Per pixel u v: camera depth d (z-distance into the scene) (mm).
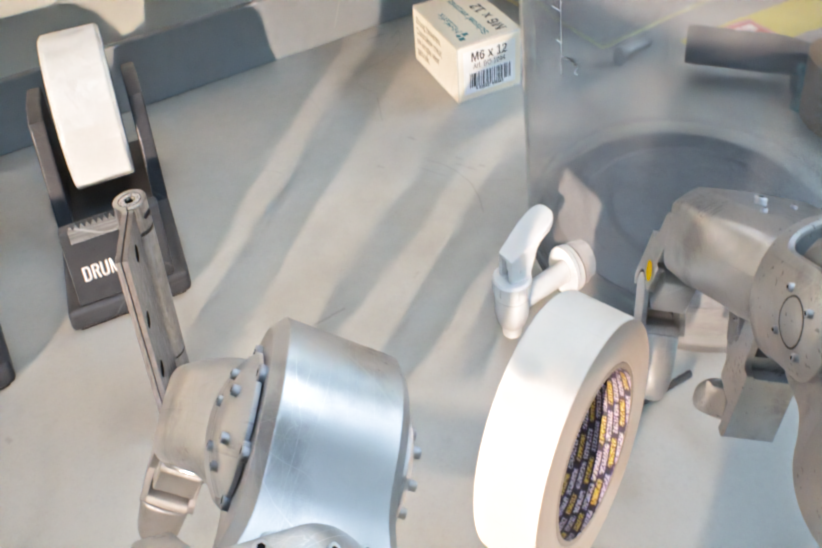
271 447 207
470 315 575
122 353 567
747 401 375
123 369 555
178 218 686
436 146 747
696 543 432
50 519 468
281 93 844
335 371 223
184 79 852
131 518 465
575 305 388
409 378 533
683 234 384
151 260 498
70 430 517
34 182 743
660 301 431
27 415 529
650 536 437
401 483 228
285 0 879
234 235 663
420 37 857
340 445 215
